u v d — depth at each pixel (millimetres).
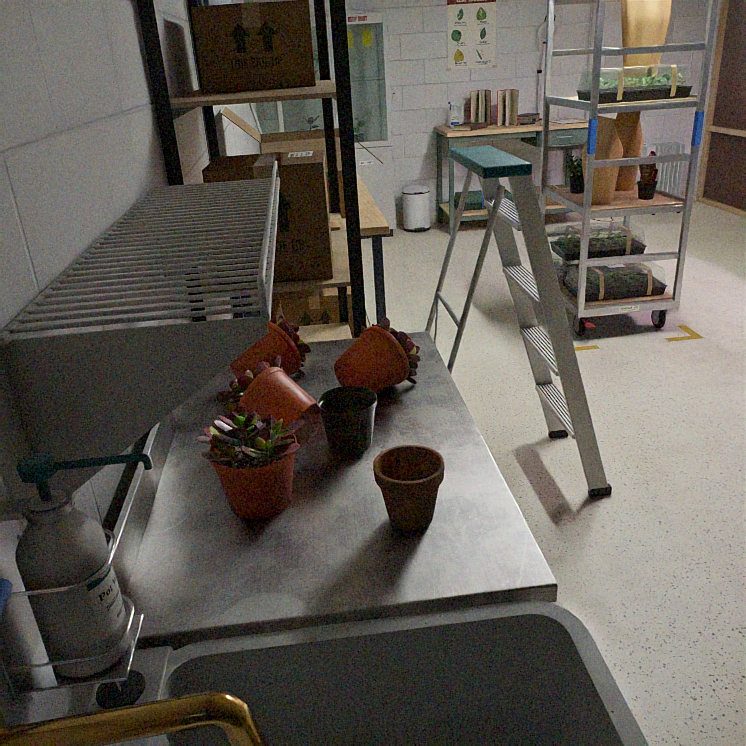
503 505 1035
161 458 1173
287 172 1736
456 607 875
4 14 805
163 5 1881
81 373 724
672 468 2657
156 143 1603
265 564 945
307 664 840
